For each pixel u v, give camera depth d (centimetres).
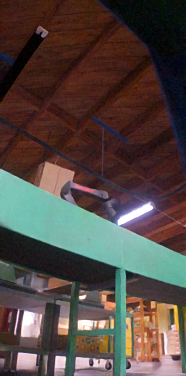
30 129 380.8
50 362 132.2
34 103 319.7
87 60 262.7
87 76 304.6
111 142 383.8
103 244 127.8
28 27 253.0
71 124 345.8
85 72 300.1
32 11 238.0
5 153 392.0
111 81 309.0
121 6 51.7
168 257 163.9
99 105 327.8
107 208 155.7
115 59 283.9
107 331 114.9
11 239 106.8
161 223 578.0
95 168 450.7
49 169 216.6
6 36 261.1
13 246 113.4
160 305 1057.6
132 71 293.4
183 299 199.9
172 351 489.1
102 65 291.3
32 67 295.5
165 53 60.8
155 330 517.6
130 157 413.7
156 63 60.8
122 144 365.6
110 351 257.5
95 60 286.2
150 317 547.5
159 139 372.6
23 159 438.0
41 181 211.7
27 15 241.6
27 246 112.2
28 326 703.3
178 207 545.3
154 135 380.4
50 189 215.5
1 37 261.8
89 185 482.5
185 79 66.6
